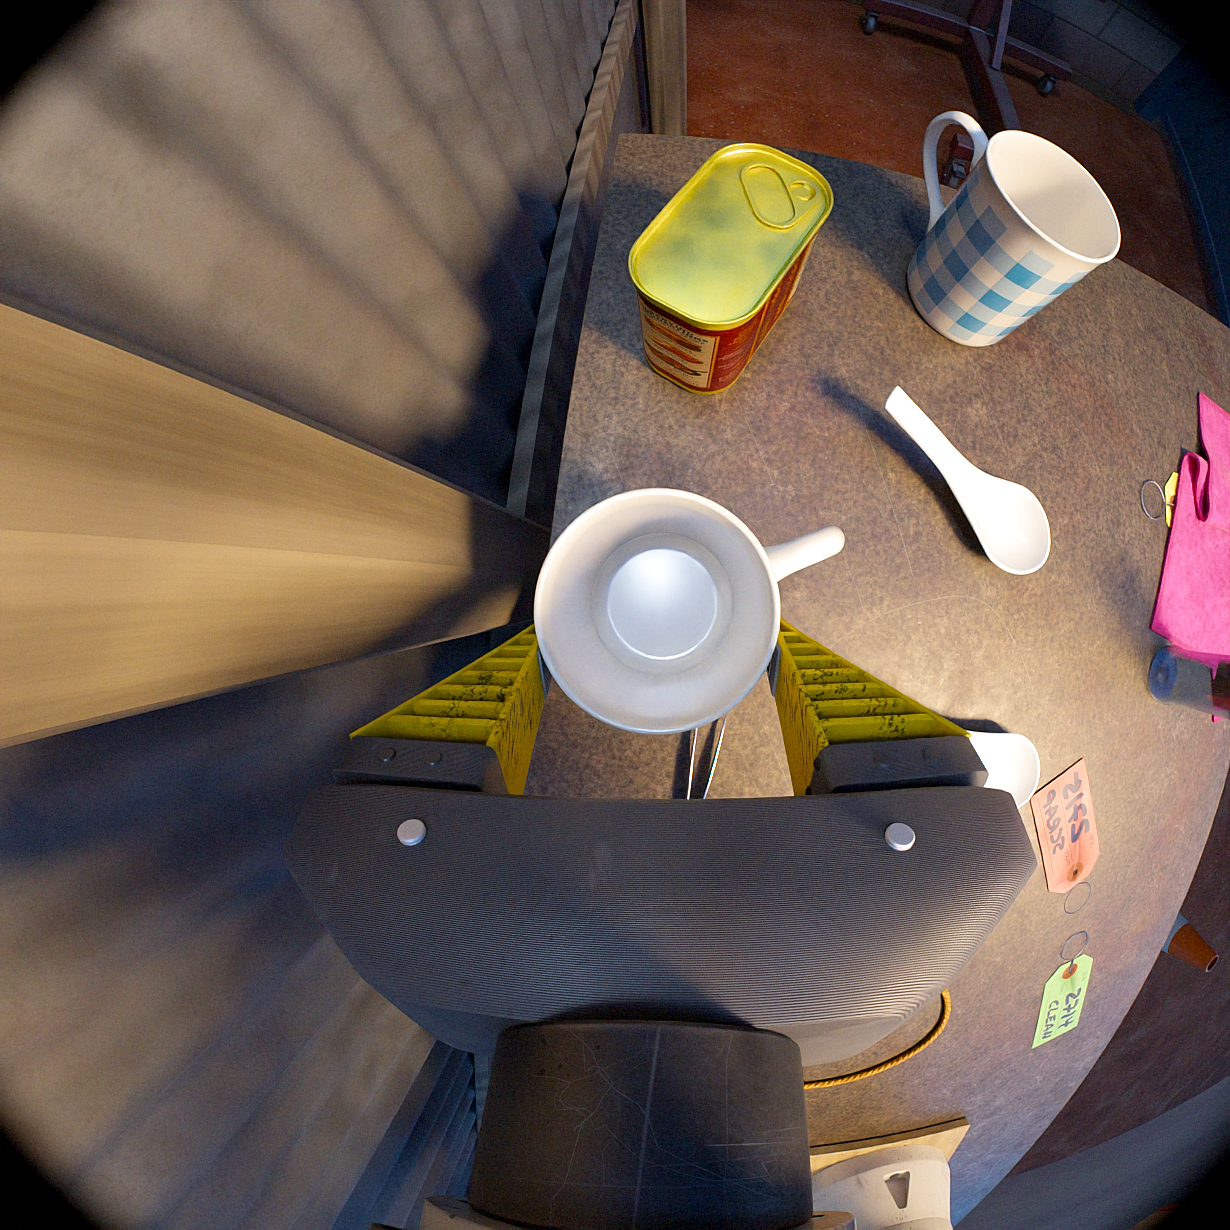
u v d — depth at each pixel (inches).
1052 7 23.06
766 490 10.07
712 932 2.75
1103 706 9.50
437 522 7.15
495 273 16.22
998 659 9.76
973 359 9.43
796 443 9.96
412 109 8.36
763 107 38.16
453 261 13.94
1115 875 9.58
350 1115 10.64
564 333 22.93
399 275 11.10
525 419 21.49
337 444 4.87
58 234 2.95
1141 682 9.34
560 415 30.79
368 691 12.75
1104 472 9.20
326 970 11.12
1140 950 9.50
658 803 3.66
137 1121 3.90
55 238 2.94
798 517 10.04
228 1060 6.82
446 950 2.68
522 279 19.97
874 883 2.90
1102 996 9.69
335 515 4.63
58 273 3.13
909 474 9.76
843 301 9.66
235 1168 5.60
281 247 6.65
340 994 11.11
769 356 9.90
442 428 15.74
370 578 5.36
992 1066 10.15
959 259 7.25
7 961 2.74
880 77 36.26
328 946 11.66
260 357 7.62
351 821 3.55
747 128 38.57
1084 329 8.99
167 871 6.24
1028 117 34.32
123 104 2.54
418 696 5.38
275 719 9.07
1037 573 9.56
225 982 7.10
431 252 11.65
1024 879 2.87
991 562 9.67
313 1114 8.71
